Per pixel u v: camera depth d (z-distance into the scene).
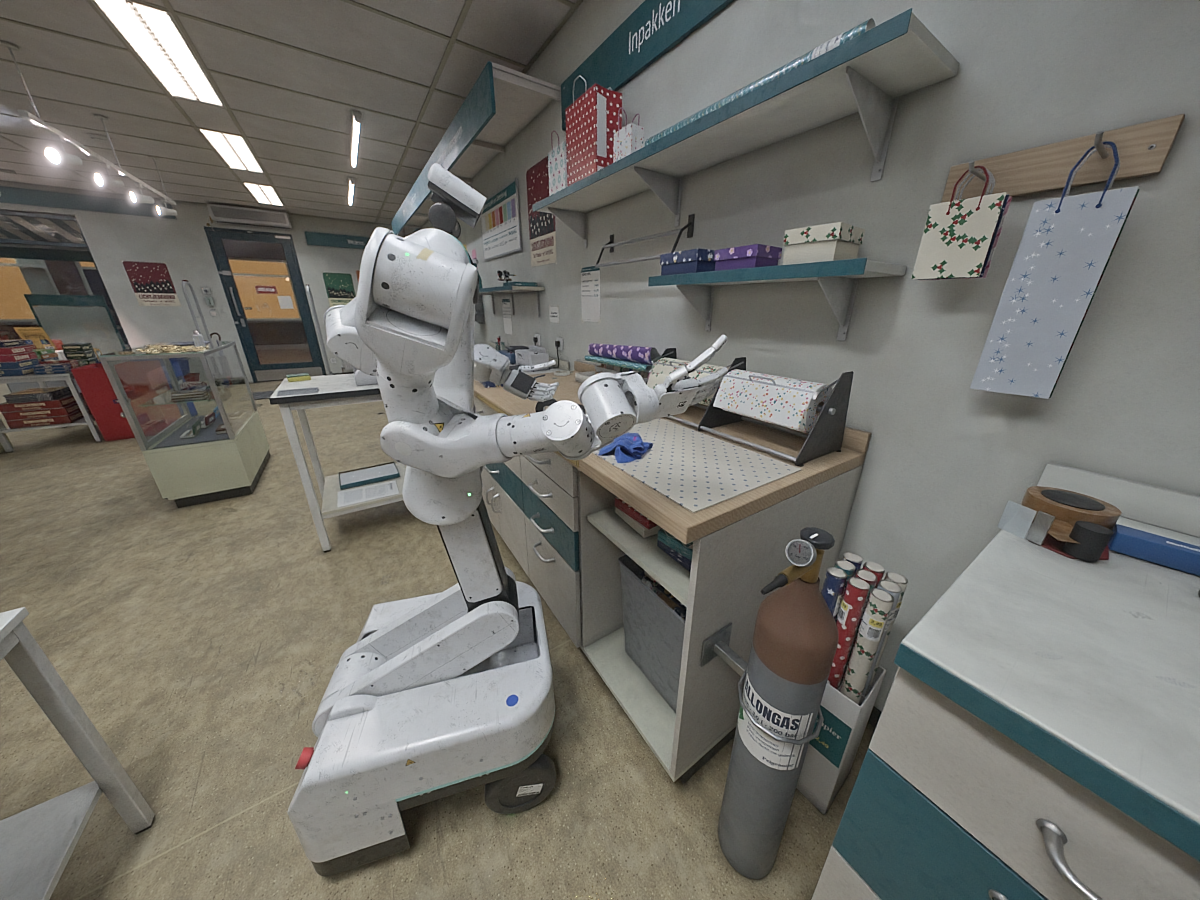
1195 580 0.559
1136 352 0.694
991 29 0.766
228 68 2.318
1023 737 0.373
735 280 1.110
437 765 0.848
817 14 1.007
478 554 0.925
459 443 0.656
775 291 1.246
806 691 0.677
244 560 1.991
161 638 1.525
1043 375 0.743
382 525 2.320
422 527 2.305
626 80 1.605
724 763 1.130
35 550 2.051
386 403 0.628
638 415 0.659
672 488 0.859
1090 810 0.360
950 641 0.450
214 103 2.723
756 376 1.092
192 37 2.051
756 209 1.248
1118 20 0.649
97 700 1.286
